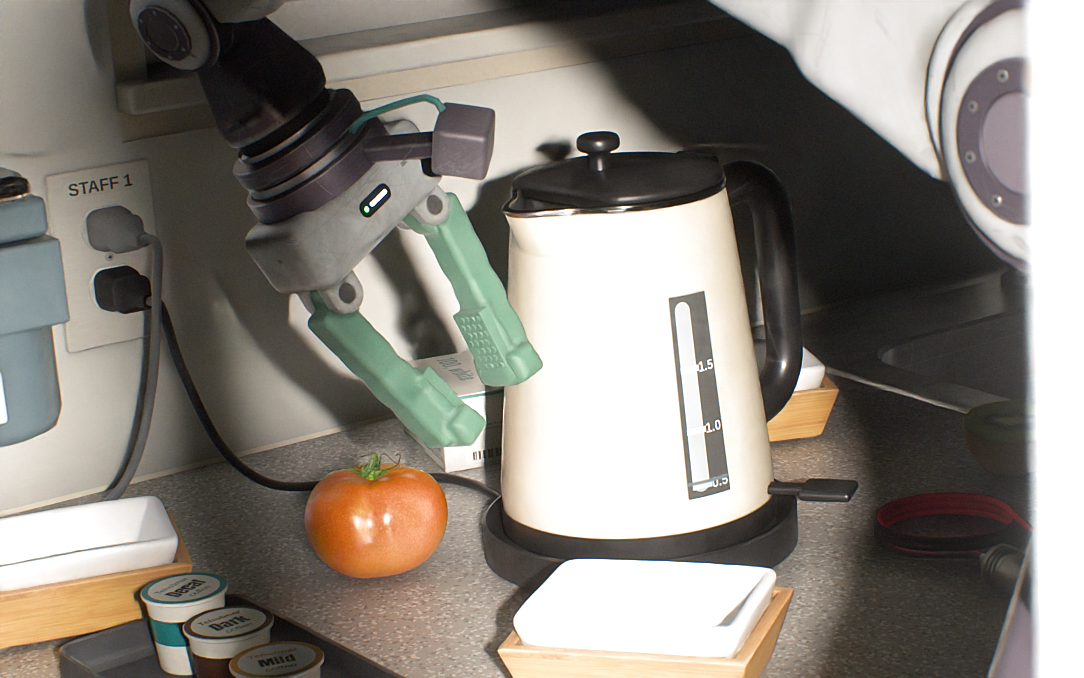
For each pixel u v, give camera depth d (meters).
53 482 1.525
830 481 1.326
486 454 1.526
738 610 1.177
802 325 1.796
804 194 1.833
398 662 1.224
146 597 1.210
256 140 1.028
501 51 1.631
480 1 1.719
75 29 1.479
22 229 0.964
